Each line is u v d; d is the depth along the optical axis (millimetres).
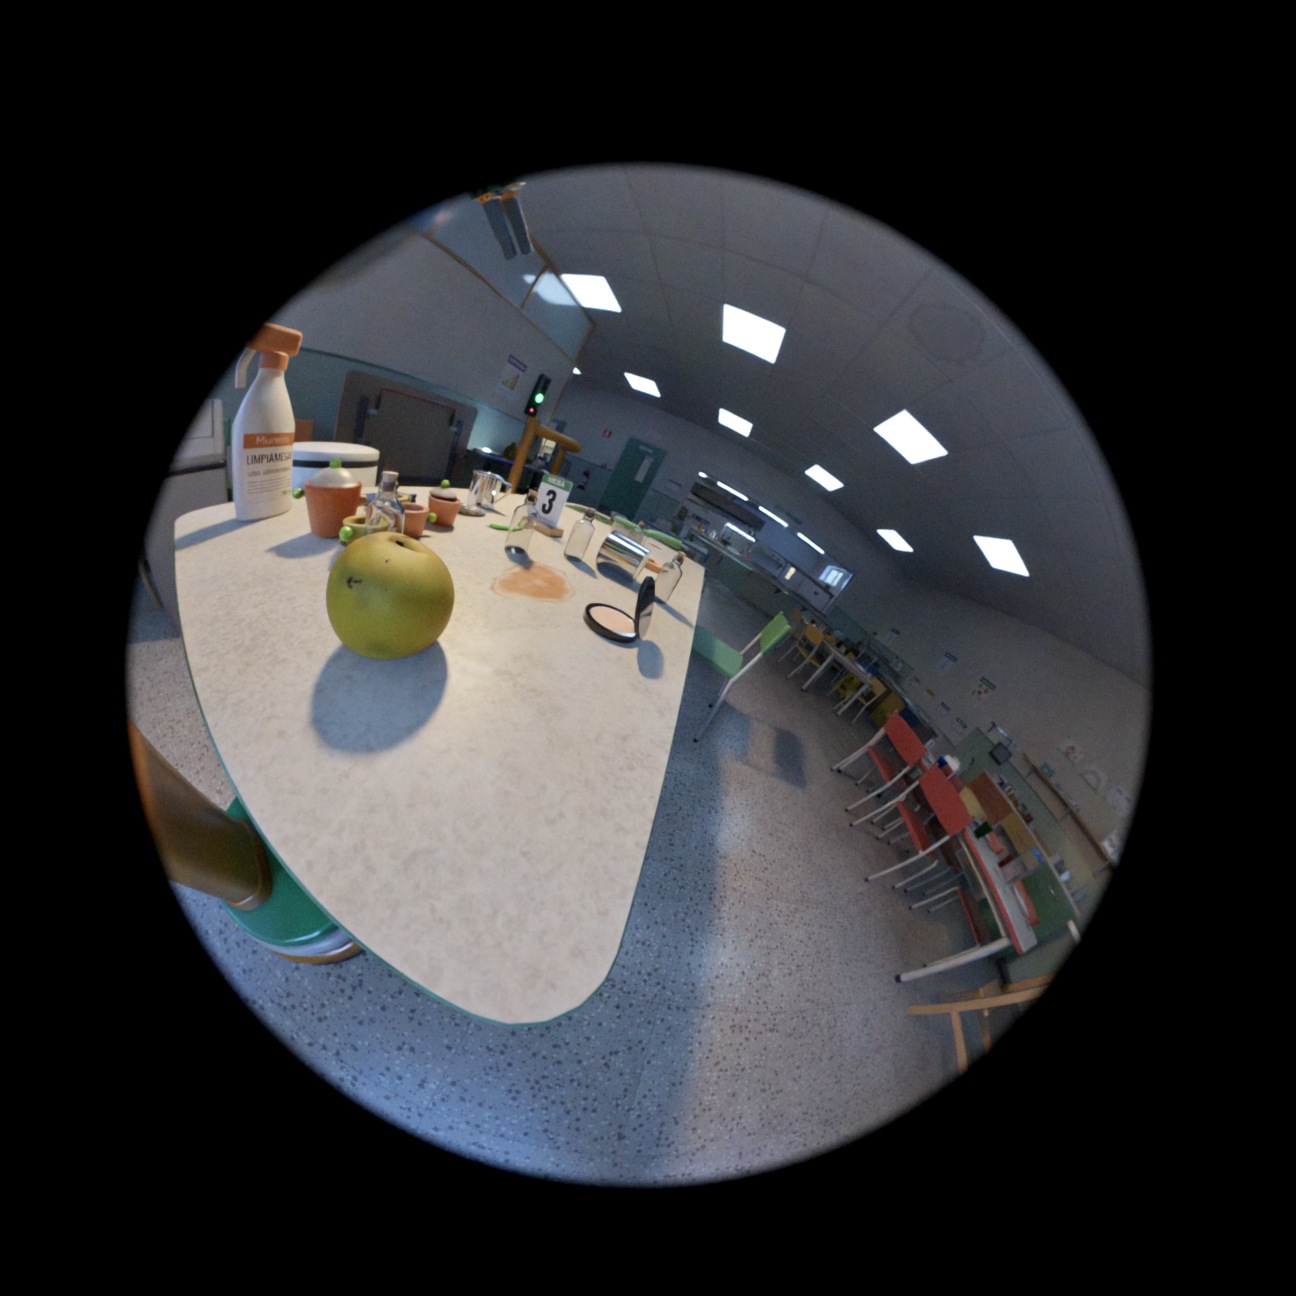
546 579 351
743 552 7432
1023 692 1506
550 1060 220
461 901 78
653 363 2458
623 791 162
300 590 128
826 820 1217
